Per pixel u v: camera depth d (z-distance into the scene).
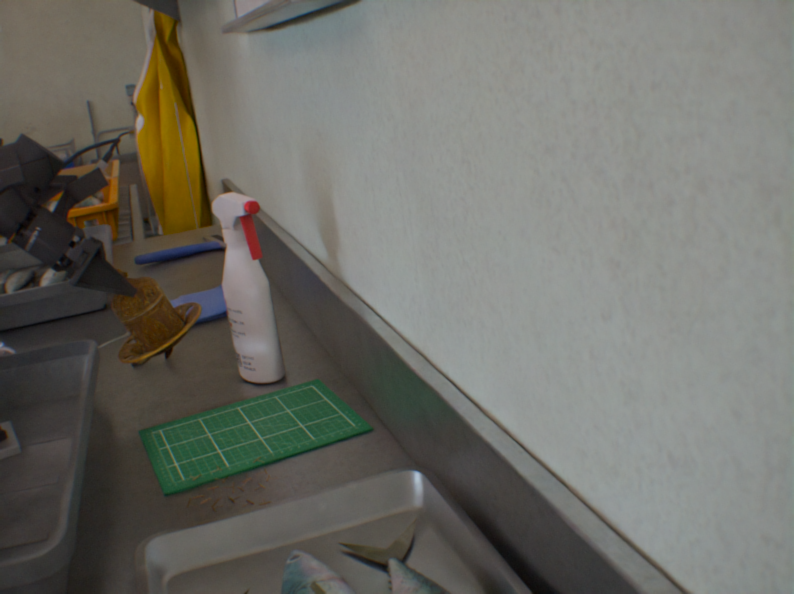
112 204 2.065
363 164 0.853
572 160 0.445
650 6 0.348
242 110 1.645
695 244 0.356
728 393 0.354
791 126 0.285
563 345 0.503
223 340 1.251
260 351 1.047
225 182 2.052
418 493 0.729
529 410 0.574
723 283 0.343
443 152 0.628
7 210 0.875
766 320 0.321
